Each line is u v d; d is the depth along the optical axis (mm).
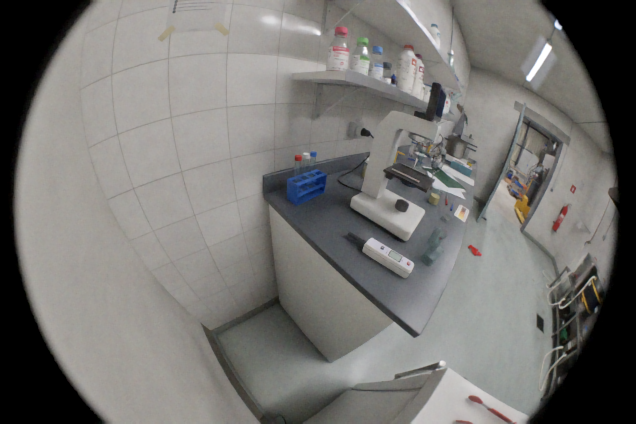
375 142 490
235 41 299
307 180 565
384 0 268
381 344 917
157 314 330
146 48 166
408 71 549
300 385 685
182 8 155
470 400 122
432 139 368
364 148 900
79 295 74
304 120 580
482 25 673
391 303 323
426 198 717
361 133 721
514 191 3667
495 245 1760
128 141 252
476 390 137
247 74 376
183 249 498
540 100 1019
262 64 383
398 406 216
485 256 1589
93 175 196
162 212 399
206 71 305
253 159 533
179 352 314
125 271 263
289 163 637
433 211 634
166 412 84
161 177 359
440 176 979
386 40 578
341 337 557
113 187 261
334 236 478
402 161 1110
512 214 2662
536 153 5397
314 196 625
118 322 146
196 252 541
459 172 1183
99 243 185
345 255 427
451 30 890
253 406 470
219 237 585
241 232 645
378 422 196
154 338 241
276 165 604
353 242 466
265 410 521
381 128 459
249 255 735
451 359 732
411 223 474
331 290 488
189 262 536
